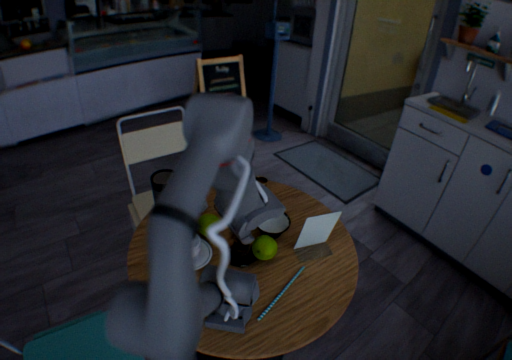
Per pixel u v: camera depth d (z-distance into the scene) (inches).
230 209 10.68
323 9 97.65
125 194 82.64
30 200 75.87
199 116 11.95
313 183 94.74
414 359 48.02
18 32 154.84
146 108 137.78
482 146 53.29
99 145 105.31
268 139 117.06
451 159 59.96
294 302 26.43
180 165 10.49
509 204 51.51
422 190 68.45
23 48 92.12
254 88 173.03
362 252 71.20
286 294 27.12
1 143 95.01
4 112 90.04
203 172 10.52
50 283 54.85
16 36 150.89
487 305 57.70
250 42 302.46
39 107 98.59
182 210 9.15
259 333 23.59
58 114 105.13
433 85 76.70
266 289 27.45
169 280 8.31
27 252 60.46
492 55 53.77
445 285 62.93
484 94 64.85
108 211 75.95
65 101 104.61
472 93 64.63
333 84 110.62
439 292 61.24
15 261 57.66
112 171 91.73
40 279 55.15
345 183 95.84
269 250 28.93
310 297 26.98
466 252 62.56
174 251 8.61
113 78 115.17
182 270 8.64
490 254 57.50
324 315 25.39
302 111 127.66
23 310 48.32
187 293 8.62
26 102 94.24
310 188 92.33
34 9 157.55
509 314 55.22
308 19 107.48
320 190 91.85
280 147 113.09
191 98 12.36
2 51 91.30
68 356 28.32
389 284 63.15
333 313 25.60
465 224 61.18
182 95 150.09
